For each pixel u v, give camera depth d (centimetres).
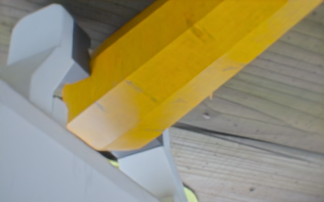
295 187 25.8
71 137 10.5
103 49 13.9
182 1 11.3
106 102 13.6
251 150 22.2
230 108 18.9
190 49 11.4
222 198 29.4
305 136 20.2
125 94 13.1
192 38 11.1
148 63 12.1
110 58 13.4
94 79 13.9
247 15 10.3
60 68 12.5
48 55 12.2
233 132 20.8
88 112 14.2
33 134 9.1
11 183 8.2
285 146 22.0
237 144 21.9
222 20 10.6
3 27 16.0
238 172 25.0
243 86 17.3
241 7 10.2
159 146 17.5
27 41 13.7
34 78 11.2
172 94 12.5
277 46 14.8
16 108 9.0
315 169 23.2
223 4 10.3
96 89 13.8
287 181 25.2
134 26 12.7
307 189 25.9
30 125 9.1
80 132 15.2
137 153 17.7
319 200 27.2
